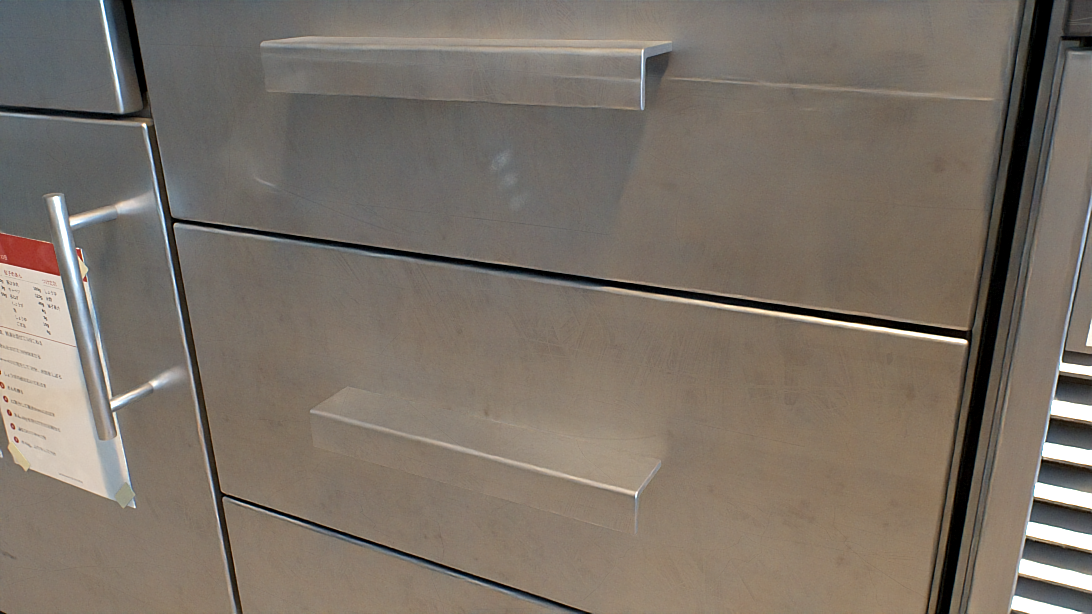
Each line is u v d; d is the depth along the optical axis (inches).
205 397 23.51
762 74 14.08
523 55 14.43
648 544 18.24
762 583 17.25
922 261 13.88
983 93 12.73
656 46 13.97
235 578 26.13
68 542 29.54
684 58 14.57
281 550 24.17
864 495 15.64
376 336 19.88
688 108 14.82
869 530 15.82
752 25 13.90
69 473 27.95
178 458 25.00
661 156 15.32
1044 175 12.11
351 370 20.61
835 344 14.98
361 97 17.89
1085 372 12.64
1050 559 13.97
